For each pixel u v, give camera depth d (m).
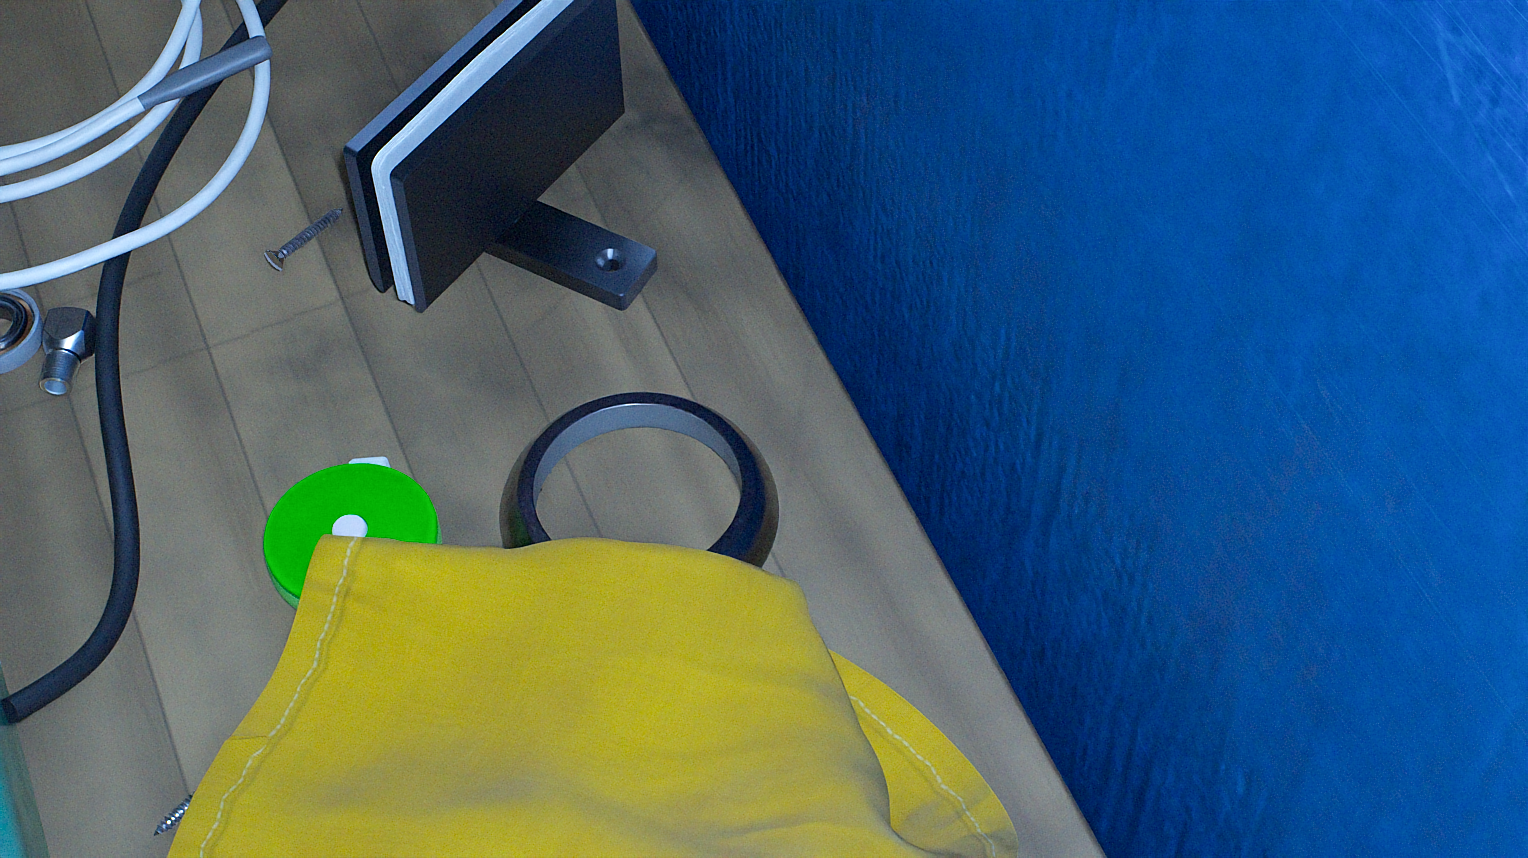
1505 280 0.381
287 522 0.660
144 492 0.679
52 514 0.674
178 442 0.690
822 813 0.579
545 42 0.686
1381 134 0.403
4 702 0.600
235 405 0.699
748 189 0.819
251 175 0.756
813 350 0.712
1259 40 0.434
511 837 0.577
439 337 0.715
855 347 0.755
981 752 0.628
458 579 0.640
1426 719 0.458
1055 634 0.657
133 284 0.727
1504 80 0.363
